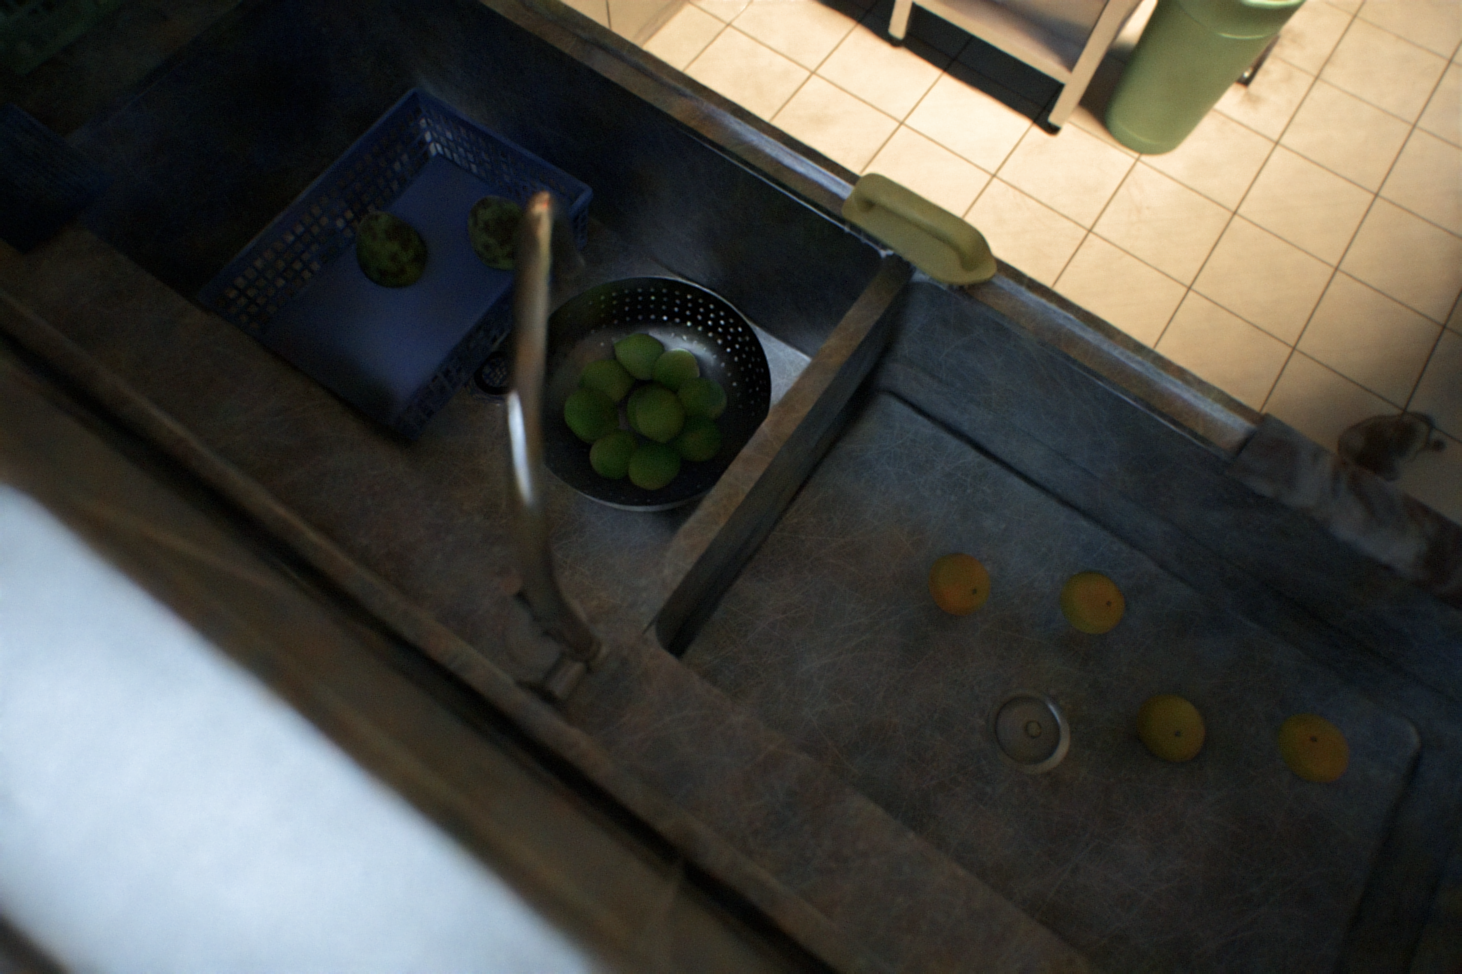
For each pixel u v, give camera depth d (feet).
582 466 3.447
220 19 3.060
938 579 3.003
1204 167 6.479
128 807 0.639
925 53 6.756
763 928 1.848
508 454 1.375
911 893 2.171
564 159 3.677
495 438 3.560
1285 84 6.797
